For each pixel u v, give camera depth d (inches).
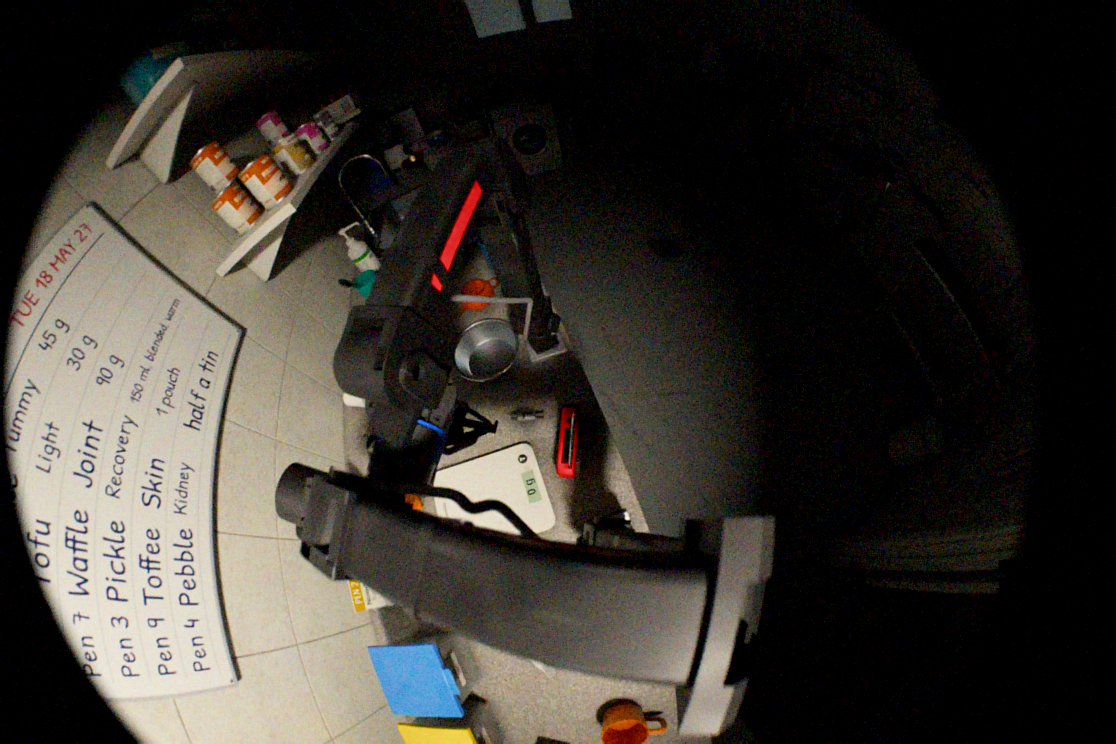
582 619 3.44
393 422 9.42
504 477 21.59
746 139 57.25
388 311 7.70
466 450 23.83
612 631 3.21
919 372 38.55
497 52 65.58
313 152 21.15
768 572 2.73
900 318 35.71
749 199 76.82
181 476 9.19
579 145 93.75
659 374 59.78
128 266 6.18
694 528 4.94
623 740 10.78
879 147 24.06
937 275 19.05
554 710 13.96
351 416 27.95
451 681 12.30
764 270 63.97
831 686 20.43
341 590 18.38
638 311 66.91
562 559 4.00
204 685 4.11
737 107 50.73
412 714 11.33
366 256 34.36
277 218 14.08
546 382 24.70
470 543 4.62
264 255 18.21
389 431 9.33
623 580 3.49
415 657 13.24
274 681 8.31
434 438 10.16
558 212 88.68
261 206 16.43
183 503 8.75
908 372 40.31
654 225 78.04
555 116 81.71
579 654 3.21
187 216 10.86
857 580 25.45
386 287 8.21
